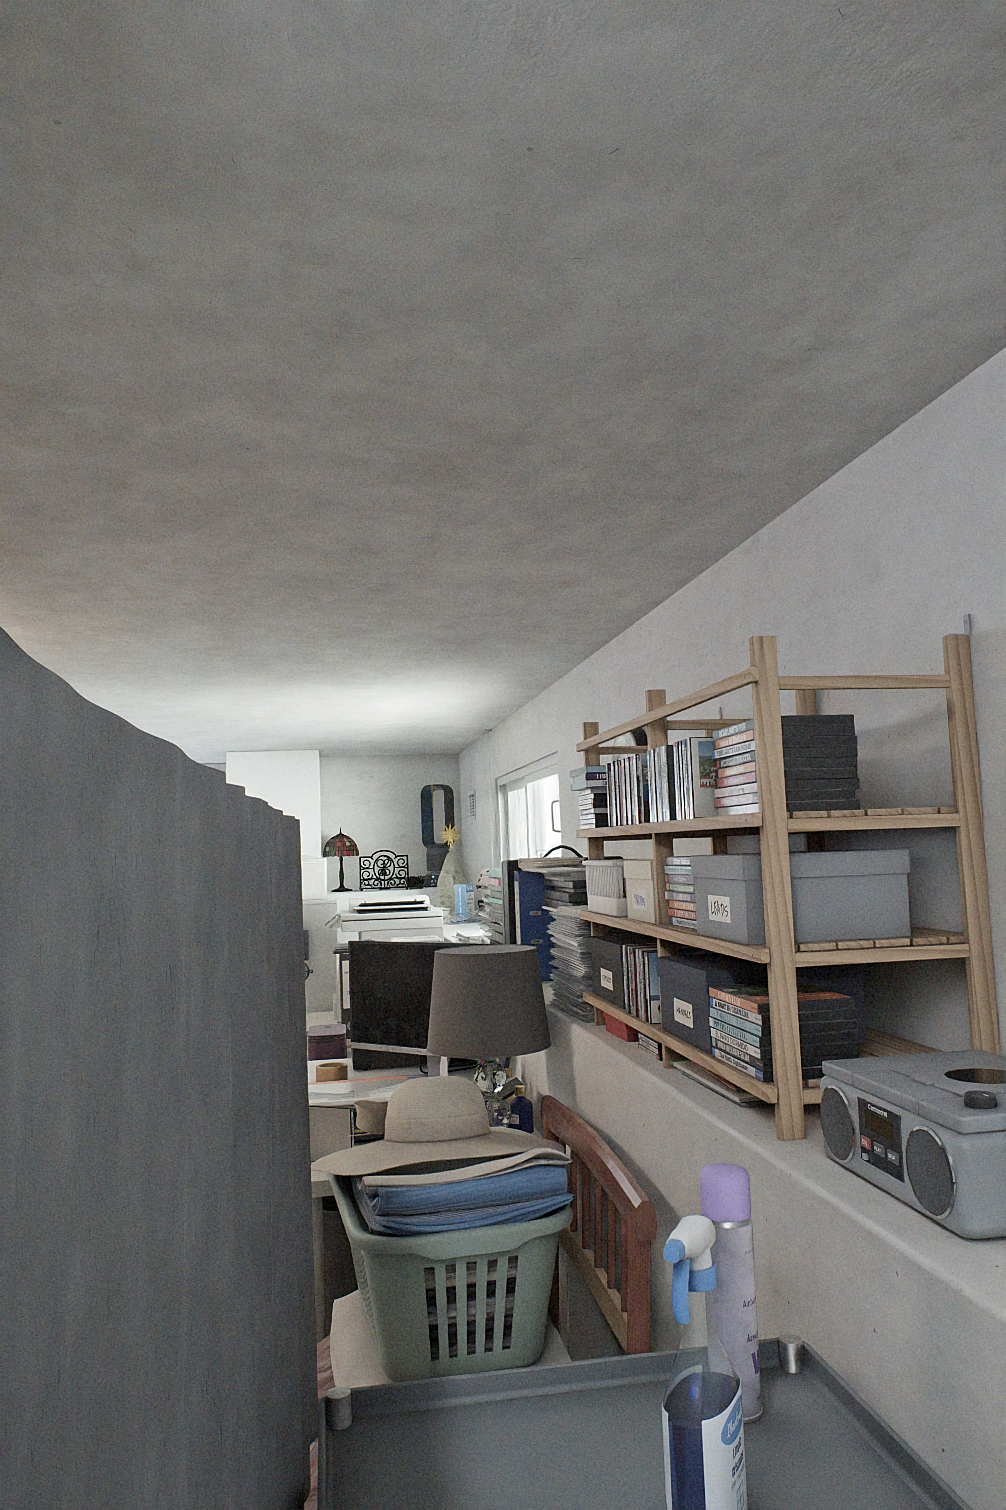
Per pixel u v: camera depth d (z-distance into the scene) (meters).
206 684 3.908
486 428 1.625
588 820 2.291
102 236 1.090
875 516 1.754
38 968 0.233
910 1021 1.683
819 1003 1.440
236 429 1.594
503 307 1.263
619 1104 2.009
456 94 0.904
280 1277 0.940
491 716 5.163
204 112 0.915
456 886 6.015
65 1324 0.253
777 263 1.188
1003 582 1.431
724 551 2.366
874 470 1.754
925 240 1.153
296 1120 1.142
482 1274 1.841
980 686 1.485
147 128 0.932
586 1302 2.306
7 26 0.813
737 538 2.267
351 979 3.418
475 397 1.512
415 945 3.280
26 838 0.225
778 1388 1.125
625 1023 2.124
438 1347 1.889
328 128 0.941
